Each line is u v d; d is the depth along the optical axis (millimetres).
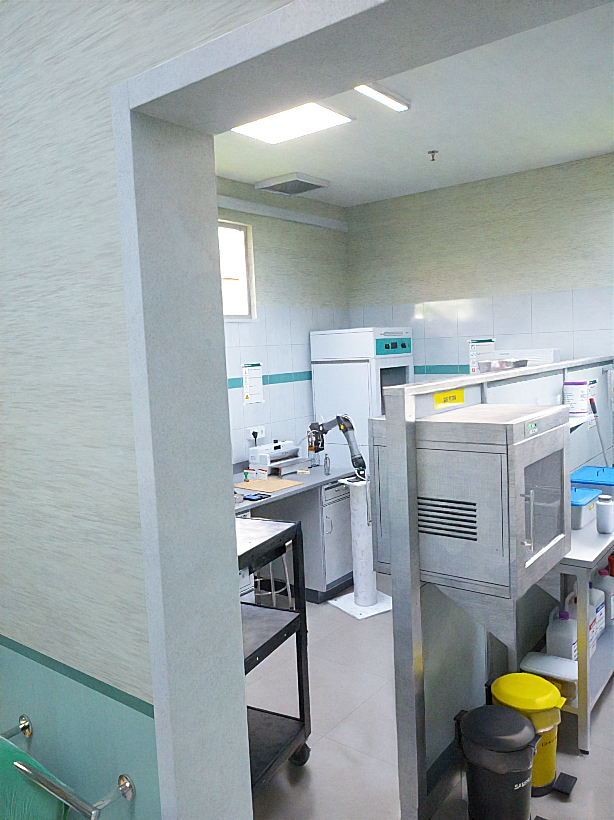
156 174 916
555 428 2393
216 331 1013
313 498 4427
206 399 999
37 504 1134
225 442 1033
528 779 2295
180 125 949
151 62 848
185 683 976
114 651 1034
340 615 4296
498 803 2275
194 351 978
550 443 2350
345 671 3554
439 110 3481
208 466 1005
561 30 2634
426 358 5467
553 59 2907
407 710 2327
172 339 944
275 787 2639
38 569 1154
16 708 1257
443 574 2263
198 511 990
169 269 938
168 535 945
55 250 1024
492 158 4454
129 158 887
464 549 2205
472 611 2262
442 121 3658
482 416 2290
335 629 4087
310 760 2802
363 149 4112
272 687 3421
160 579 937
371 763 2763
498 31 703
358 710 3168
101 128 924
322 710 3183
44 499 1118
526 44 2745
